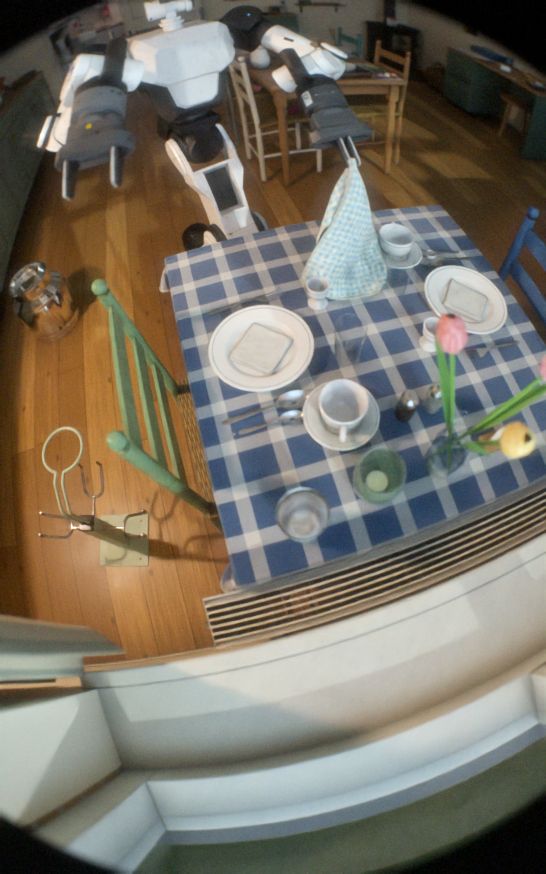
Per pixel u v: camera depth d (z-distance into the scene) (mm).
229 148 1015
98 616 1373
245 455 758
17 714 322
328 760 408
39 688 561
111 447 607
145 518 1504
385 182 2189
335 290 868
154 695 514
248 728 484
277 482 733
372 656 511
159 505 1525
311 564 668
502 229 1963
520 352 784
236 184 1080
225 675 521
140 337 926
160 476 755
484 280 852
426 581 663
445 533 722
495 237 1934
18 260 2284
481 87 2317
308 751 447
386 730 439
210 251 982
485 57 2055
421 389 775
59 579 1440
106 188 2488
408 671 494
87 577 1436
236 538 700
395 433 745
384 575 770
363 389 713
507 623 497
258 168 2351
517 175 2232
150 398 872
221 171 1069
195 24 618
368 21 2798
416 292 871
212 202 1078
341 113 586
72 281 2087
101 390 1757
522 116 2427
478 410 744
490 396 753
